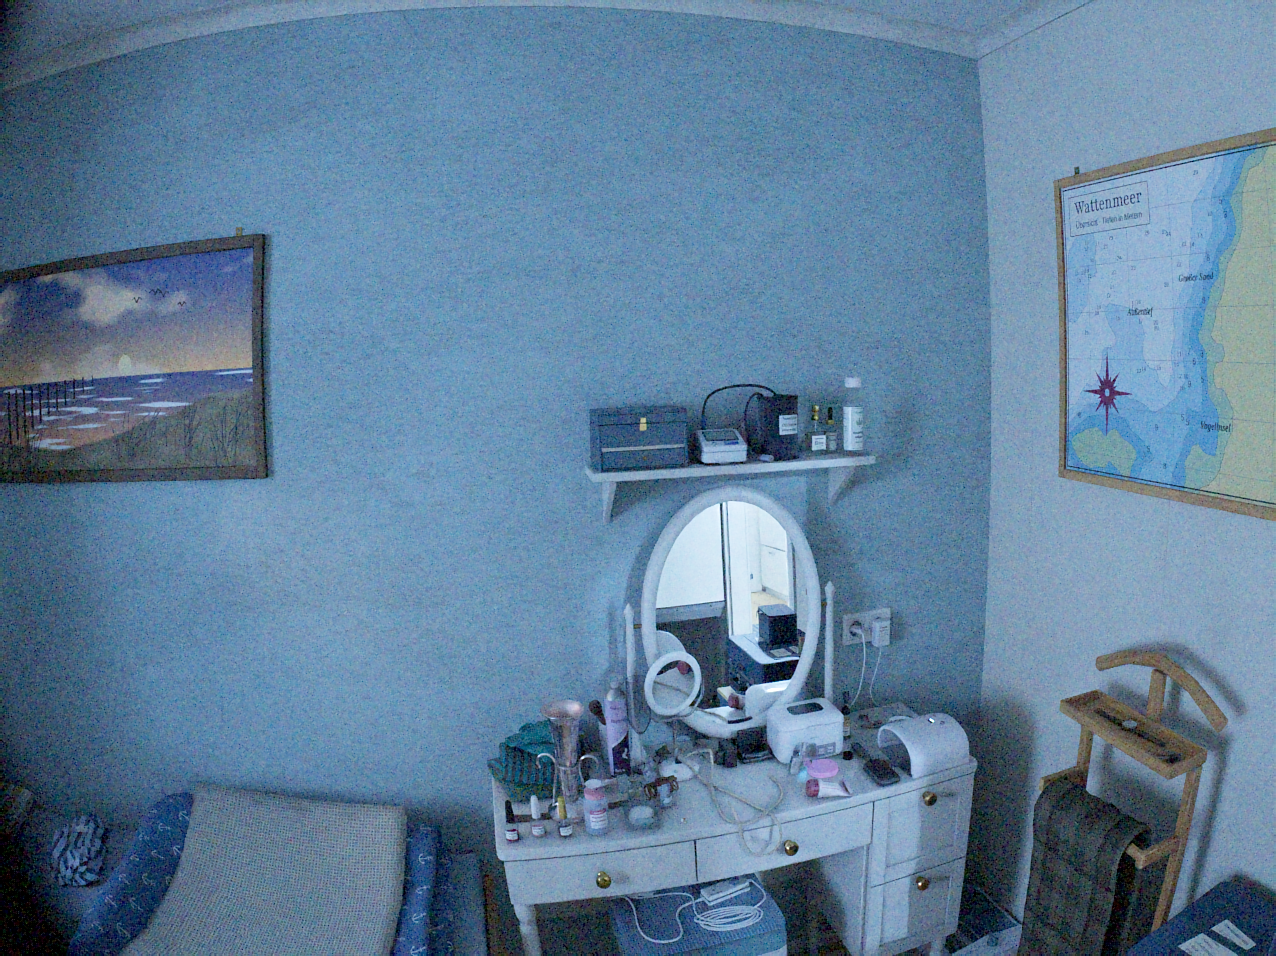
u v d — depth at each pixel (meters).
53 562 1.382
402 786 1.757
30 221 1.308
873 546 2.152
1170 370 1.553
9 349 1.294
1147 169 1.574
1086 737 1.630
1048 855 1.504
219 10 1.456
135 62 1.405
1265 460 1.292
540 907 1.853
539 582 1.863
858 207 2.090
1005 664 2.190
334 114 1.633
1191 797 1.262
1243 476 1.351
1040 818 1.536
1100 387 1.785
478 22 1.737
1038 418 2.046
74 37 1.253
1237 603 1.366
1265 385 1.289
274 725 1.637
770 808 1.626
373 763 1.731
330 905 1.338
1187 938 1.087
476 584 1.812
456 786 1.806
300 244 1.627
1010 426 2.171
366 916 1.327
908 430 2.170
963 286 2.209
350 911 1.334
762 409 1.918
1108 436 1.761
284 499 1.642
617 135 1.872
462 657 1.805
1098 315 1.780
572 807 1.581
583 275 1.865
